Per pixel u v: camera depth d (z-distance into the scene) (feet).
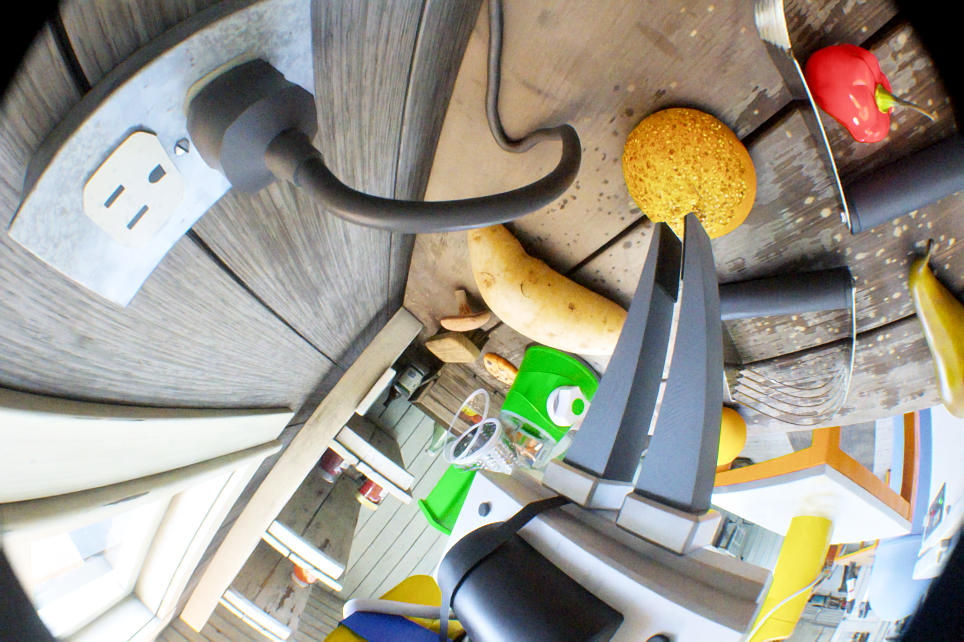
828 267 0.305
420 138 0.843
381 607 0.276
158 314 0.351
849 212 0.181
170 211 0.190
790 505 0.742
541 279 0.782
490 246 0.798
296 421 1.889
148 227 0.171
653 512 0.210
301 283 0.846
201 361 0.557
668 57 0.286
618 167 0.513
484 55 0.460
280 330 0.903
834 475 0.470
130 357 0.309
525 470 0.418
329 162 0.574
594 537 0.237
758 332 0.536
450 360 1.832
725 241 0.463
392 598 0.324
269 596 1.491
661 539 0.188
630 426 0.313
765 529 5.489
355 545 3.860
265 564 1.858
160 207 0.174
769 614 0.468
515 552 0.247
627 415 0.310
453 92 0.578
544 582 0.198
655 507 0.211
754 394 0.668
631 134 0.404
